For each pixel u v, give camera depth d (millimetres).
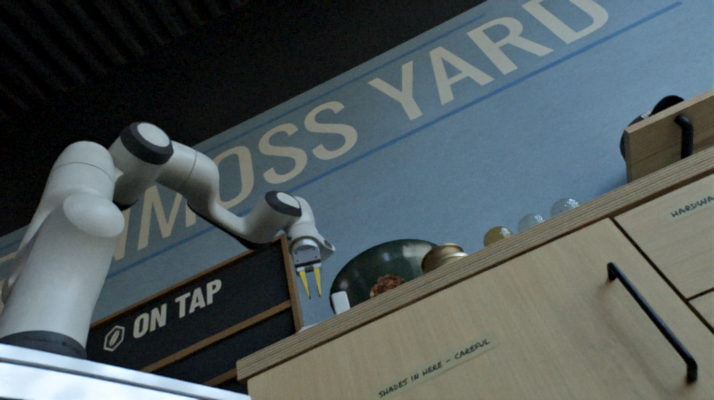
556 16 2336
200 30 3774
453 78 2320
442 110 2204
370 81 2550
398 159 2104
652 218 827
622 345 721
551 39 2244
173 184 1286
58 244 829
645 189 861
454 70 2356
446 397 760
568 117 1913
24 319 756
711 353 679
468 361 783
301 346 906
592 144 1791
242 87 2991
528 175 1804
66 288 808
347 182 2127
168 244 2289
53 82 3853
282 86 2834
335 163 2236
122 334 2005
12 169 3358
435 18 2707
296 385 864
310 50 2984
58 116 3665
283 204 1432
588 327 752
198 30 3788
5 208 3046
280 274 1907
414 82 2410
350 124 2381
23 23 3587
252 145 2563
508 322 800
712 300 718
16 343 716
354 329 897
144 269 2236
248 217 1465
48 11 3571
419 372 799
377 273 1141
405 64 2534
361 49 2782
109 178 1059
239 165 2491
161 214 2456
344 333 897
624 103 1859
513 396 728
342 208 2037
